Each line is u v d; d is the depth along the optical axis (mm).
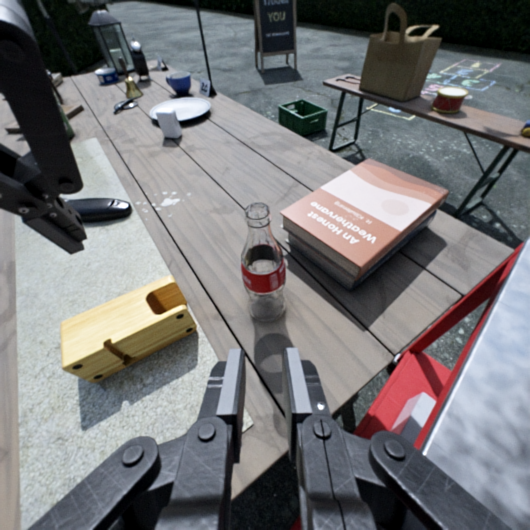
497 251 398
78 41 4189
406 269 384
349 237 338
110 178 591
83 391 291
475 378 301
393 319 332
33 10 3405
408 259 396
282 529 724
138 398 283
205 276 392
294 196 516
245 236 446
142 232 463
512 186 1707
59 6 3854
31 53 67
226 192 541
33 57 67
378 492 63
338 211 373
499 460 252
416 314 335
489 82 3044
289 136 693
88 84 1116
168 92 993
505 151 1210
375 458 64
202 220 480
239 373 96
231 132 727
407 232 354
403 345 310
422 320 330
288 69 3812
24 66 68
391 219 357
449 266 383
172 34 6364
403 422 628
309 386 94
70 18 4027
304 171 575
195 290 377
